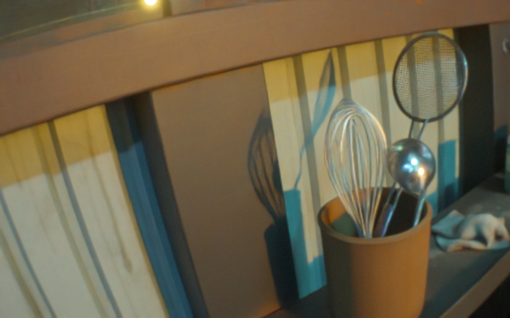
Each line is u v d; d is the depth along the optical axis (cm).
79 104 36.3
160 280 57.0
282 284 55.4
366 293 44.1
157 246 55.3
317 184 67.1
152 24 38.4
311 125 63.9
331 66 63.7
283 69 59.2
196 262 47.7
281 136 61.4
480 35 75.2
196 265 47.8
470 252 58.1
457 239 59.3
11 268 44.3
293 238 66.6
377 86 71.5
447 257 58.6
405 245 41.5
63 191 47.6
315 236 70.7
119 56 37.4
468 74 81.4
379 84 71.5
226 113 45.9
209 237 47.9
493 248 56.7
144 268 54.1
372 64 68.2
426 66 76.2
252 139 48.3
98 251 50.2
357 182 72.1
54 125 44.6
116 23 40.8
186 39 40.5
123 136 50.4
